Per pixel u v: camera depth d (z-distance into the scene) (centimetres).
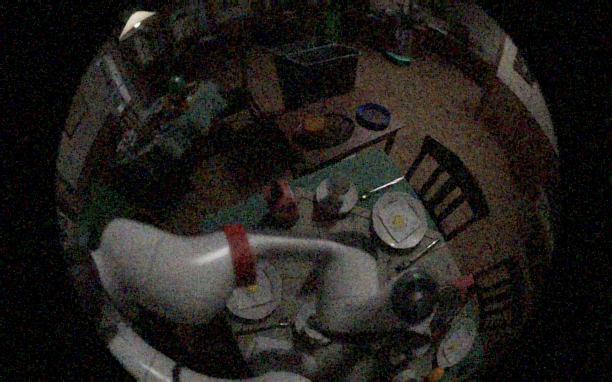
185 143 114.8
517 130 124.6
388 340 42.7
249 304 51.1
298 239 25.4
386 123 89.0
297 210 60.4
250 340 45.5
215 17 284.4
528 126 97.0
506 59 77.9
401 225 60.5
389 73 255.0
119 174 153.9
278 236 24.5
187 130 110.4
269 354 37.2
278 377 16.5
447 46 297.3
